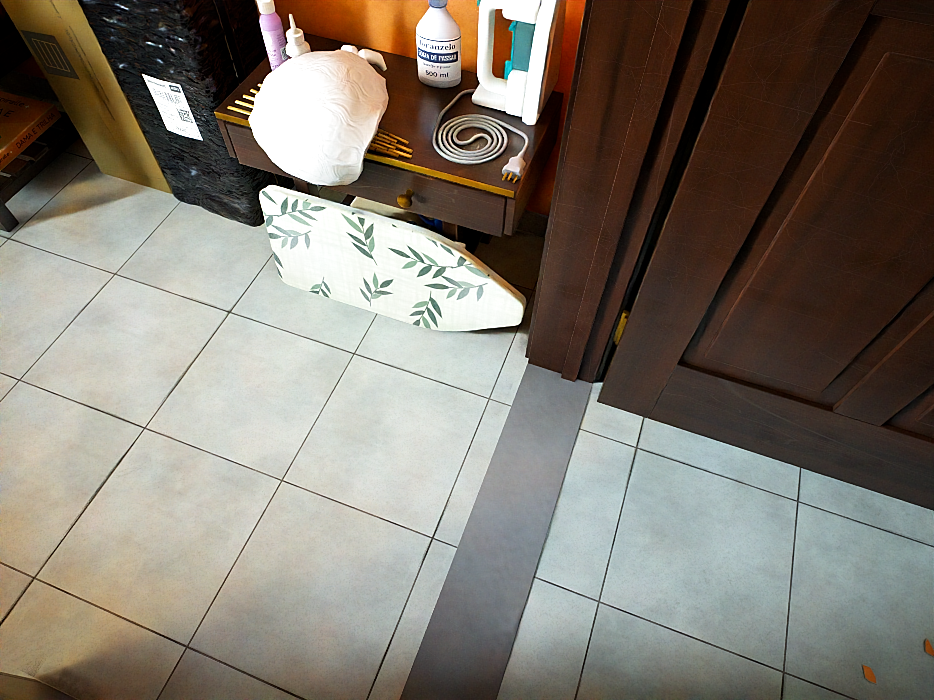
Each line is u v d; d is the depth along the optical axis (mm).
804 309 944
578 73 833
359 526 1196
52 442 1281
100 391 1349
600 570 1157
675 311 1039
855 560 1175
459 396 1356
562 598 1129
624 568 1160
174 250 1575
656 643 1090
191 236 1602
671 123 829
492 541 1182
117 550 1164
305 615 1106
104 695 1033
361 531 1190
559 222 1038
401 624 1101
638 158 876
